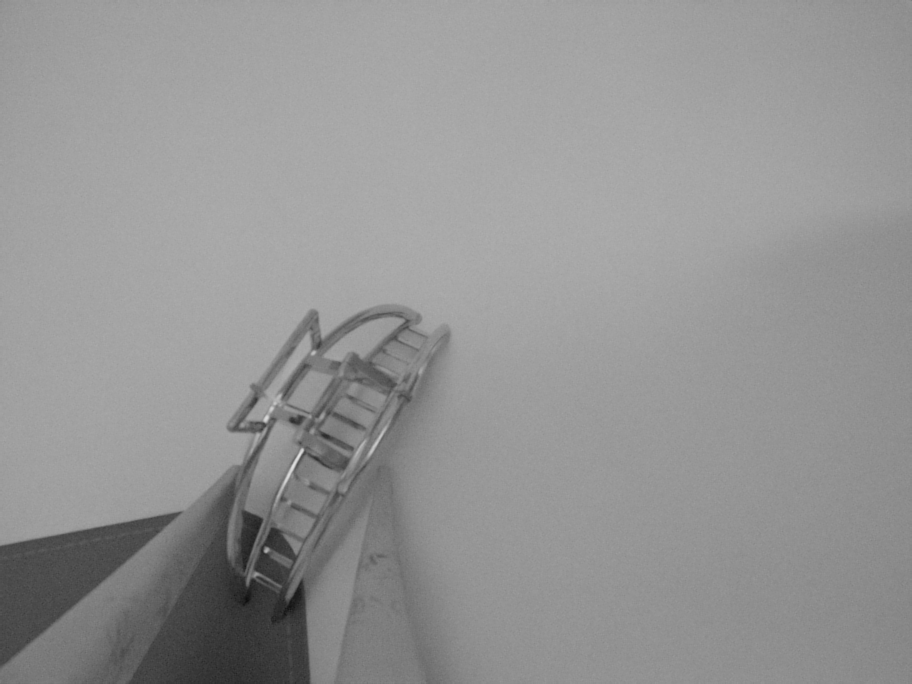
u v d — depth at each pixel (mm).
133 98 286
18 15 315
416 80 284
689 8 299
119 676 113
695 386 214
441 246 243
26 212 258
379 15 305
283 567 188
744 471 200
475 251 242
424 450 207
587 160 260
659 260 237
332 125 274
